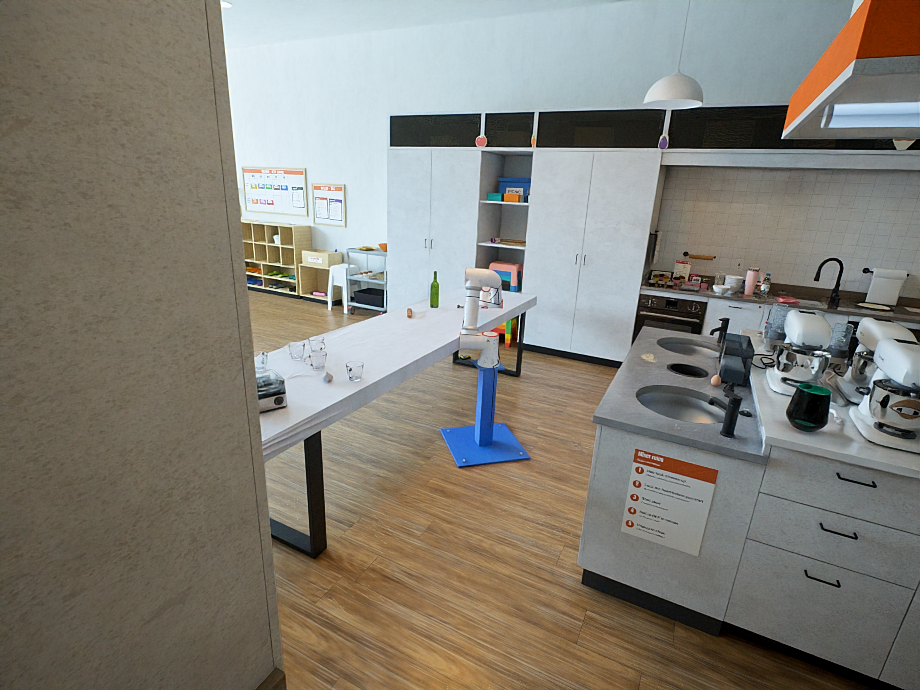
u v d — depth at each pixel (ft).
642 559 6.547
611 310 15.701
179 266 1.594
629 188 14.523
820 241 14.490
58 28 1.205
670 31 14.864
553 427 11.930
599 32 15.748
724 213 15.439
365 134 20.770
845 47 4.858
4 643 1.336
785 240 14.882
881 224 13.749
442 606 6.646
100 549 1.527
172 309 1.599
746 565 5.921
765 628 6.013
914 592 5.190
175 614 1.821
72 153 1.277
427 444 10.841
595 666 5.905
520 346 14.713
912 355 5.122
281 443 6.200
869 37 4.279
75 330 1.356
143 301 1.510
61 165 1.260
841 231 14.201
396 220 18.592
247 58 22.648
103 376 1.444
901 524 5.065
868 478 5.096
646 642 6.259
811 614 5.716
